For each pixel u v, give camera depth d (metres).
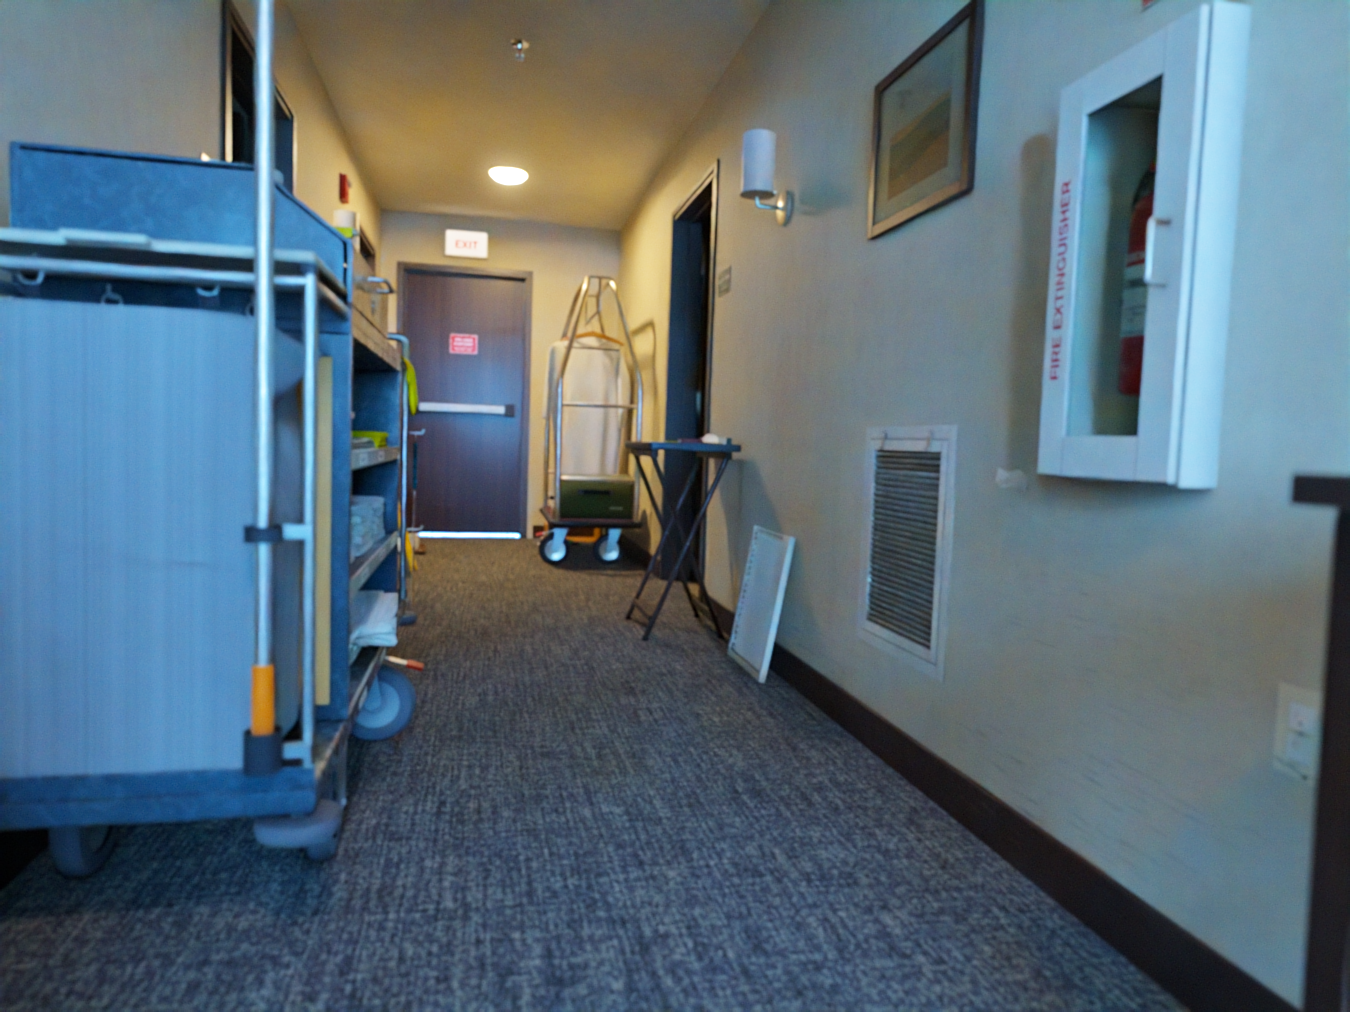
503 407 6.838
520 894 1.512
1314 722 1.081
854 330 2.471
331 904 1.459
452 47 3.760
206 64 2.469
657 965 1.320
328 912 1.434
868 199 2.397
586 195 5.960
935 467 2.006
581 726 2.410
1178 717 1.299
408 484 6.790
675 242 4.901
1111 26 1.469
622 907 1.481
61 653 1.165
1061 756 1.558
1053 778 1.578
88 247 1.124
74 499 1.158
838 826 1.828
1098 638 1.471
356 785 1.954
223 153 2.631
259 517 1.138
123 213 1.382
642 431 5.760
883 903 1.524
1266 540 1.159
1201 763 1.256
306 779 1.216
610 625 3.745
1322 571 1.081
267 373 1.129
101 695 1.178
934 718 1.995
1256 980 1.157
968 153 1.860
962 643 1.885
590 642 3.417
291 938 1.357
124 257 1.183
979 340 1.843
